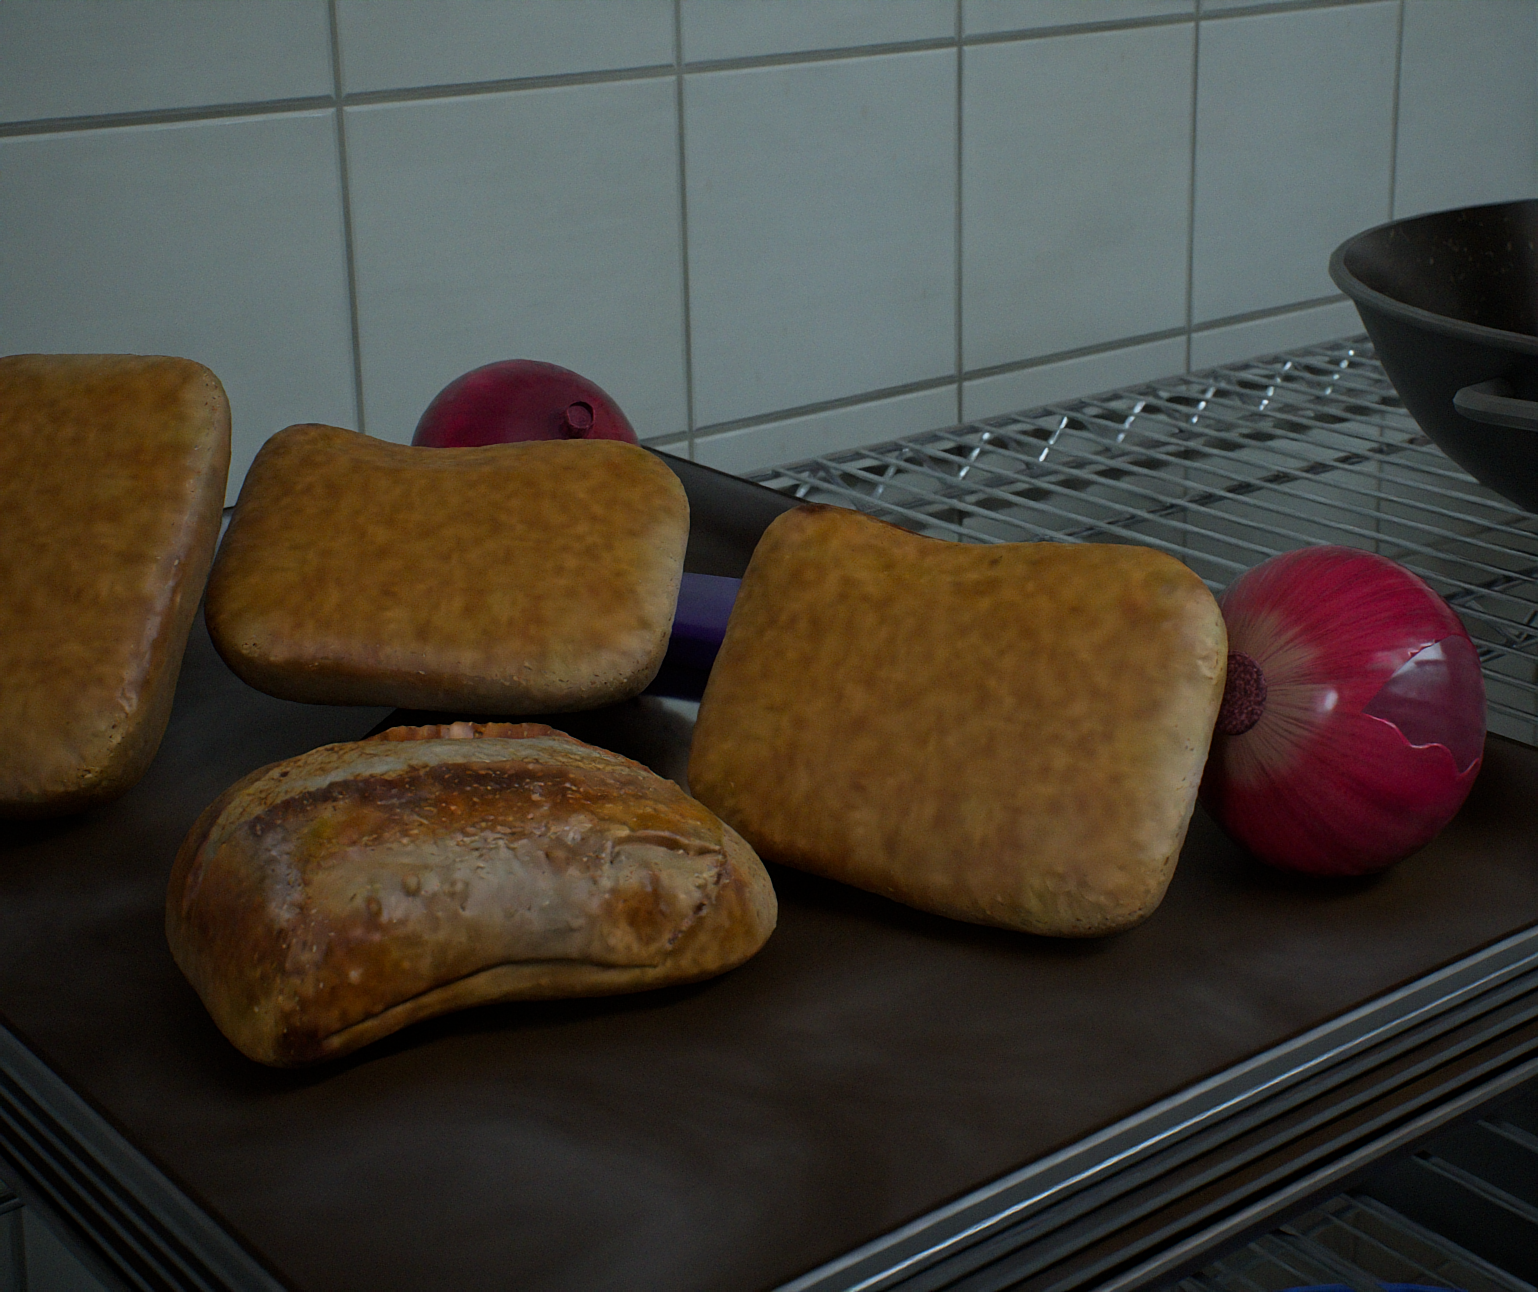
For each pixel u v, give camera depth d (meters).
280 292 0.920
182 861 0.528
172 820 0.625
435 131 0.948
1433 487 1.012
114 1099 0.496
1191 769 0.546
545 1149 0.474
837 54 1.065
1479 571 1.435
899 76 1.089
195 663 0.735
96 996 0.537
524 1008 0.527
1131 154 1.191
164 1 0.872
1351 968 0.542
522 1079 0.499
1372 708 0.552
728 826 0.551
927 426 1.139
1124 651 0.553
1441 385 0.864
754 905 0.528
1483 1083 0.507
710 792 0.577
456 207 0.960
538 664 0.632
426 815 0.505
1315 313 1.300
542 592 0.643
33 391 0.643
